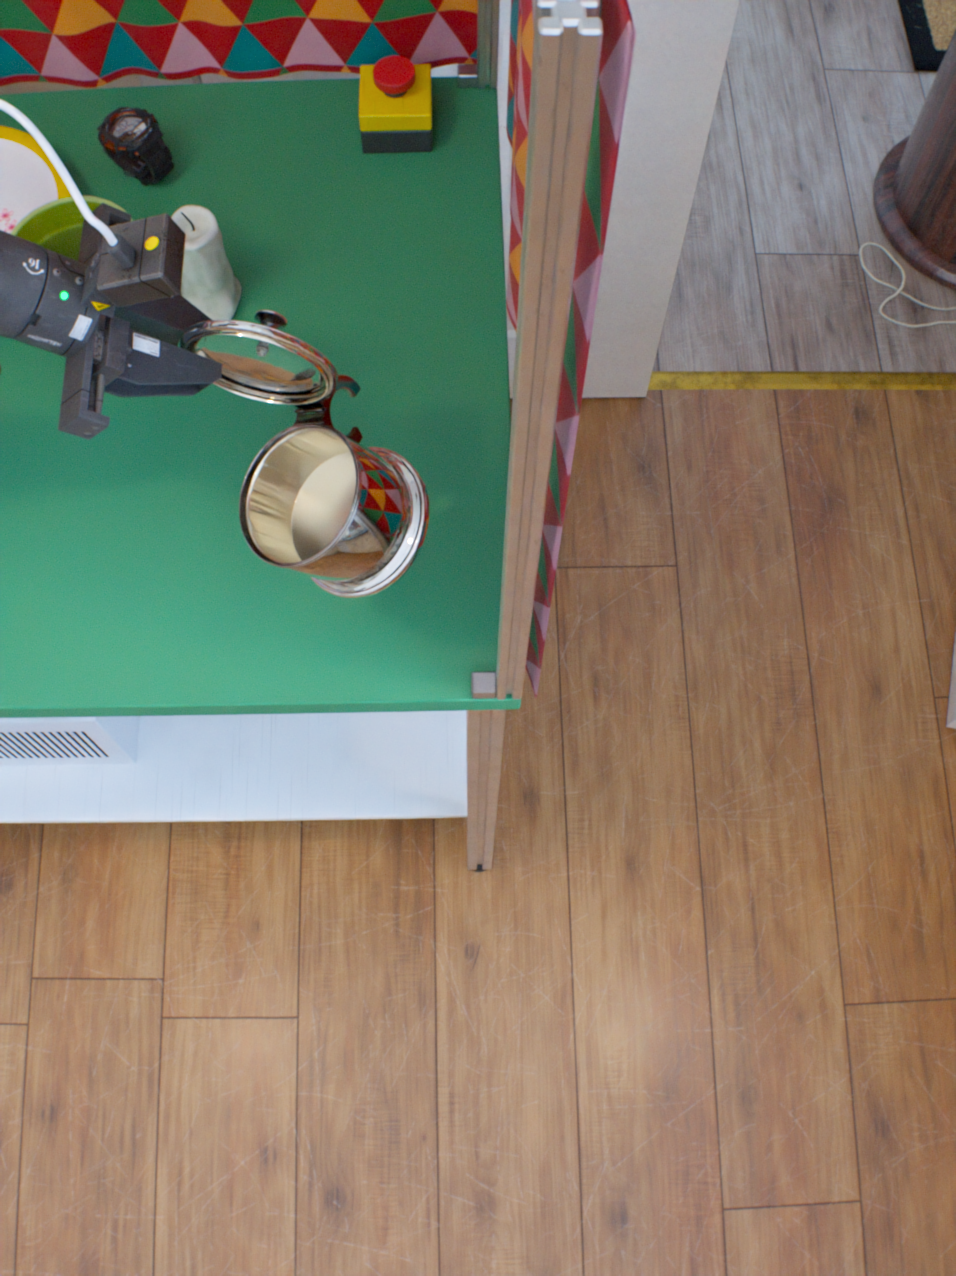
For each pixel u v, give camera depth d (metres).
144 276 0.688
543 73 0.401
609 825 1.865
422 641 1.048
